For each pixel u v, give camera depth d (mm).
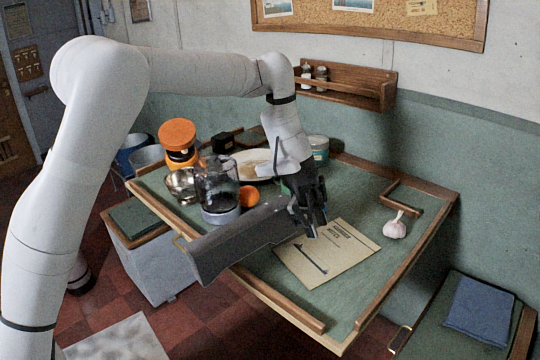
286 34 1110
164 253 1377
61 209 297
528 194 717
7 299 299
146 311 1446
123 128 317
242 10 1207
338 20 924
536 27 547
